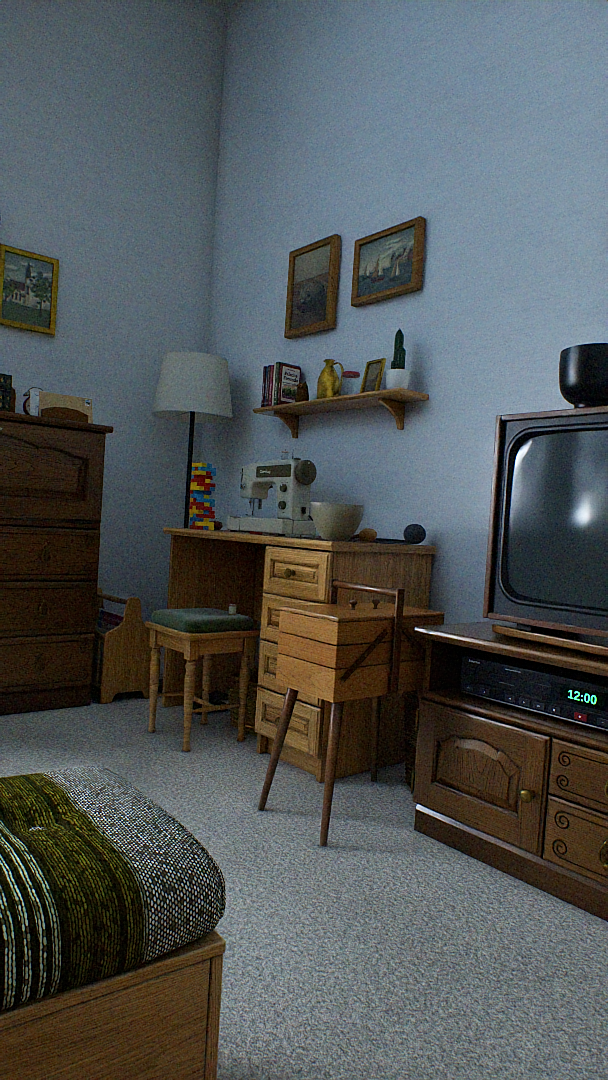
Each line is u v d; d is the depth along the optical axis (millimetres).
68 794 964
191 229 3630
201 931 809
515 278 2302
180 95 3541
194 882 808
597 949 1404
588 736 1549
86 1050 739
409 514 2624
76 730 2622
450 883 1644
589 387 1618
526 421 1701
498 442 1747
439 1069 1062
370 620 1882
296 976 1268
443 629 1876
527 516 1694
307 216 3126
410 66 2678
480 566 2377
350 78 2936
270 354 3305
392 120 2744
